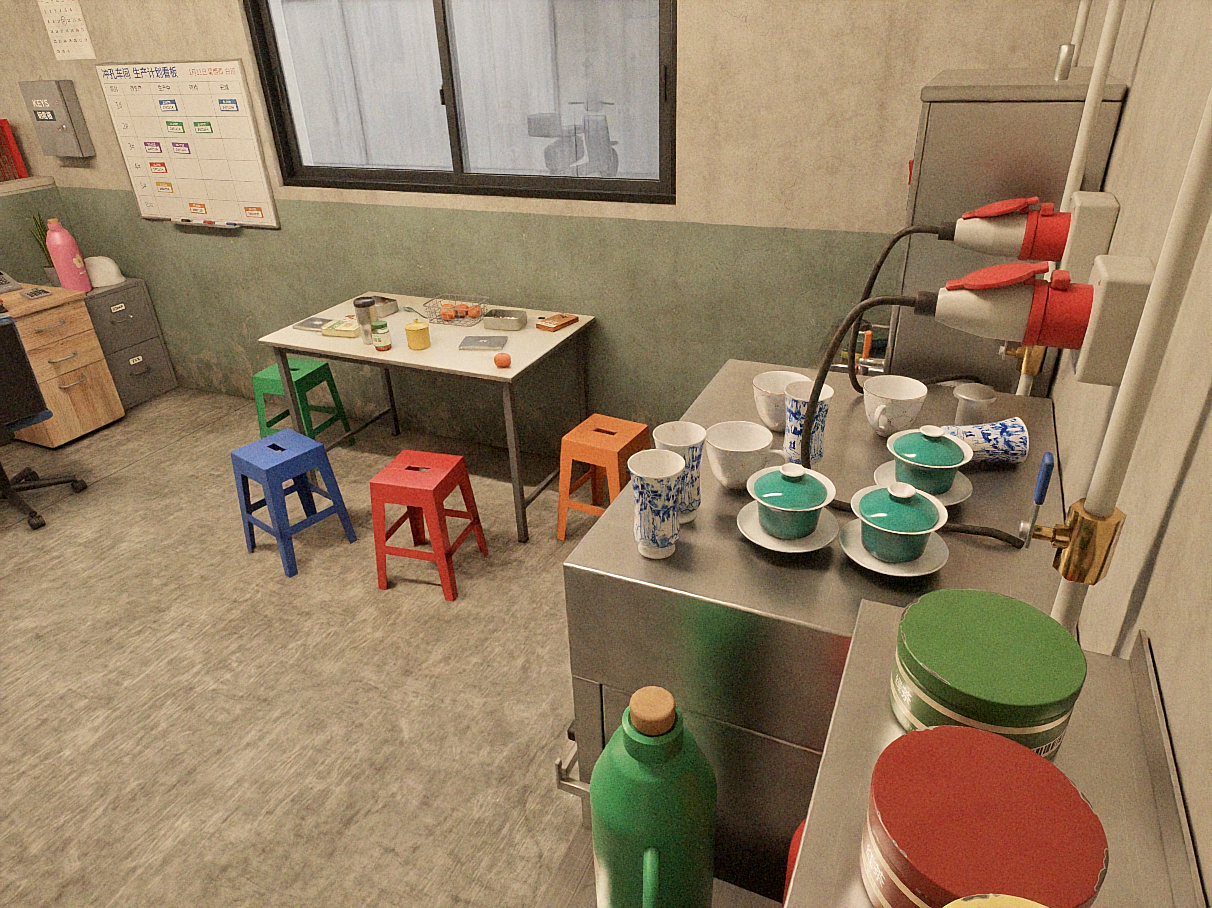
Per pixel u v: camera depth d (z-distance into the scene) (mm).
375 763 2206
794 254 2849
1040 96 1148
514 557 3050
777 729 904
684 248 3014
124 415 4297
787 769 927
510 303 3465
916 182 1270
